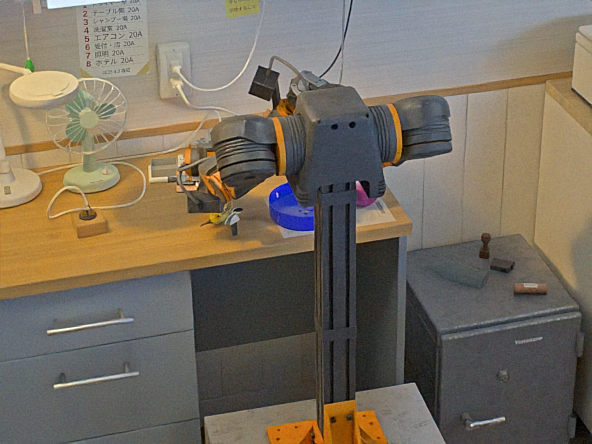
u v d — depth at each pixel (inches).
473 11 120.13
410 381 127.61
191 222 106.73
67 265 101.32
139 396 107.34
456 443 122.57
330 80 119.38
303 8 115.52
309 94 87.03
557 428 125.16
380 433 102.38
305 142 85.03
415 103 86.78
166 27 112.91
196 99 116.68
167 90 114.29
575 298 125.40
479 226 130.98
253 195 110.48
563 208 125.29
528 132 127.54
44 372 103.89
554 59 124.72
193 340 106.30
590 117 117.99
